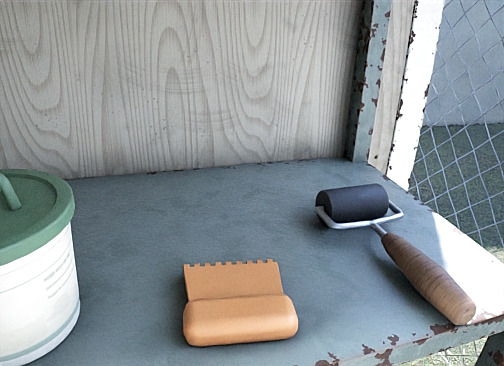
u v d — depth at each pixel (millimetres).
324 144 692
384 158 742
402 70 673
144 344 318
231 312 320
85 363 297
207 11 546
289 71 618
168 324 339
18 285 260
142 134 595
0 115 525
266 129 649
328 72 636
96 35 519
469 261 433
